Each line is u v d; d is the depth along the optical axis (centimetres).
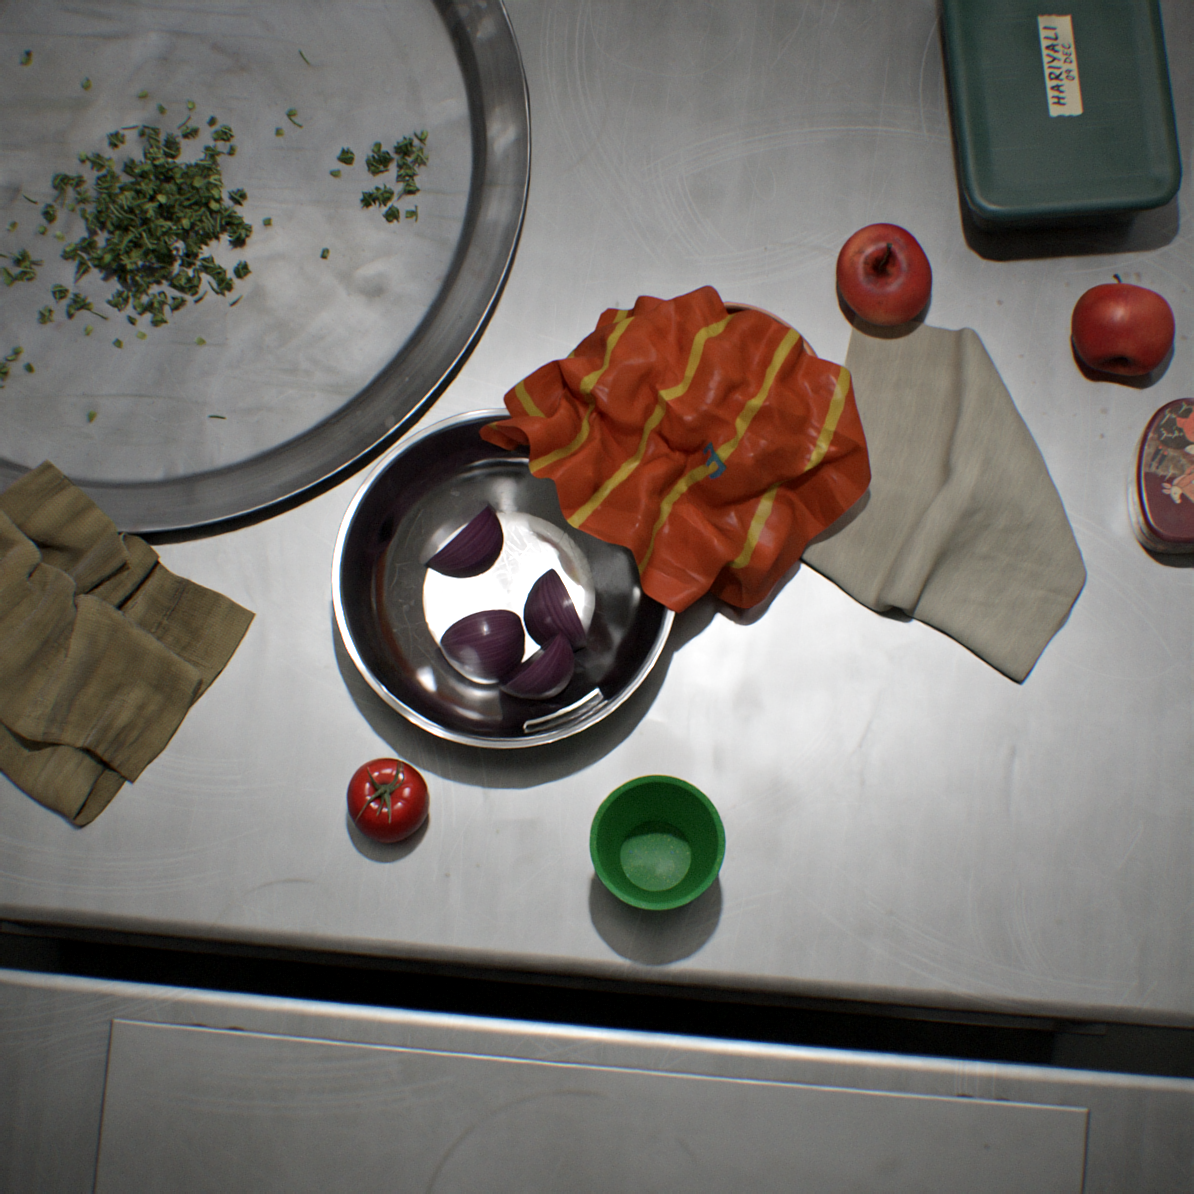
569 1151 125.8
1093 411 203.1
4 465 201.1
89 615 197.6
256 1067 126.4
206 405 203.3
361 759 199.2
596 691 198.3
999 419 200.6
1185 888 197.4
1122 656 200.2
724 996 263.7
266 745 199.4
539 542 201.6
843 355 203.9
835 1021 285.1
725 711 199.6
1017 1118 125.9
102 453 202.7
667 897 190.8
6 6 208.5
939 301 204.5
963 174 197.4
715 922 197.2
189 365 203.8
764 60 207.7
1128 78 198.5
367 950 196.9
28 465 202.5
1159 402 203.2
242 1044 126.6
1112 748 199.1
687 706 199.7
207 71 207.5
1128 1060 284.3
